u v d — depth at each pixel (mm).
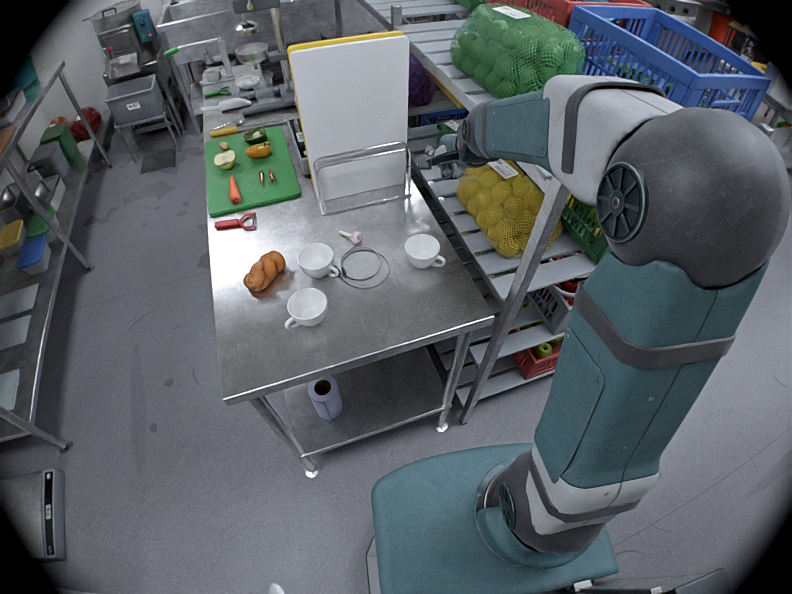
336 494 1544
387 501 500
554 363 1657
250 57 1418
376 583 1179
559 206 712
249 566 1378
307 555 1408
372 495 512
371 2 1342
